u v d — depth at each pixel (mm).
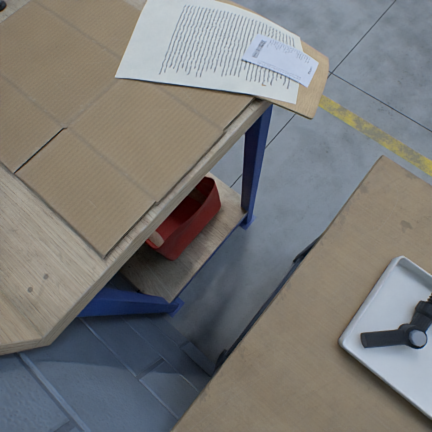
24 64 496
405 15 1672
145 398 499
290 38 521
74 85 476
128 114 452
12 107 469
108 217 401
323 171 1390
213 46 482
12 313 358
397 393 410
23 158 437
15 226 412
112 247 389
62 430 311
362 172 1379
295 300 457
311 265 473
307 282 465
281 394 418
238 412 413
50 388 350
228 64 468
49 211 416
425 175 1359
